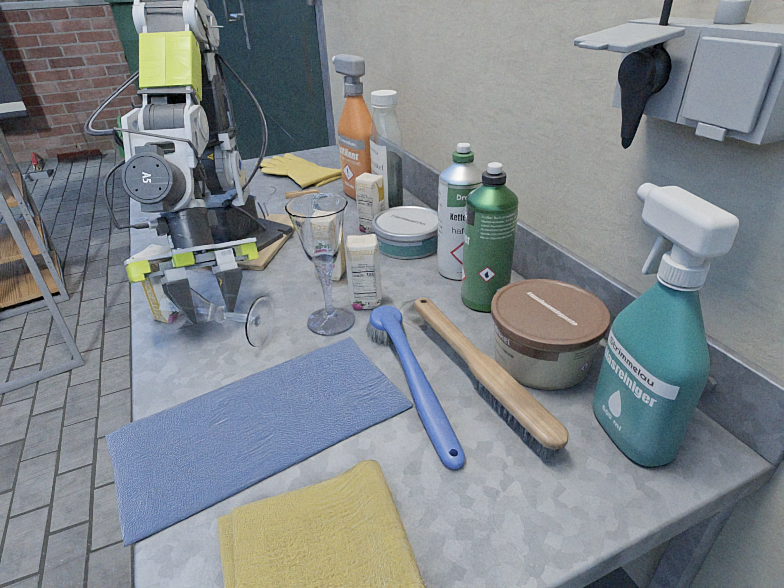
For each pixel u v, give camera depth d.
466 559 0.406
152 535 0.433
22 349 1.971
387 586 0.371
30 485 1.435
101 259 2.588
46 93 3.888
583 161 0.606
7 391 1.760
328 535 0.417
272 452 0.497
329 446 0.507
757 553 0.521
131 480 0.475
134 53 3.557
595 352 0.557
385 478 0.473
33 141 4.003
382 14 1.003
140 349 0.651
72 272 2.481
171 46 0.639
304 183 1.101
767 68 0.352
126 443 0.513
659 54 0.422
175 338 0.669
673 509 0.436
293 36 1.625
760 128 0.372
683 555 0.561
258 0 1.951
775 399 0.451
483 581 0.391
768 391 0.455
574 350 0.524
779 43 0.345
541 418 0.481
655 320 0.419
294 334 0.666
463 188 0.682
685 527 0.448
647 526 0.424
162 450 0.505
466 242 0.656
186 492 0.462
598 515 0.434
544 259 0.706
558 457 0.486
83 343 1.990
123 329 2.059
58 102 3.945
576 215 0.641
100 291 2.318
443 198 0.706
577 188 0.627
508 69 0.691
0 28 3.597
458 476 0.472
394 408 0.542
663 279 0.406
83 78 3.937
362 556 0.398
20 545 1.283
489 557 0.406
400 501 0.452
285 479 0.476
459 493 0.457
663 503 0.441
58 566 1.233
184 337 0.670
